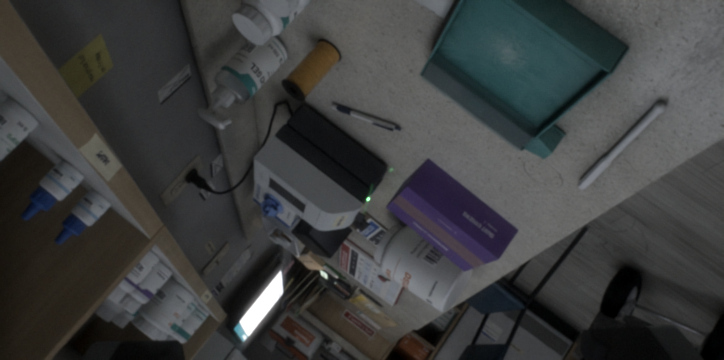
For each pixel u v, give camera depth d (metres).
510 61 0.654
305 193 1.074
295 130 1.108
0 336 0.653
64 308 0.667
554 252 3.133
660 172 0.675
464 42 0.677
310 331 3.559
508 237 0.987
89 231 0.696
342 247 1.724
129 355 0.106
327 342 3.767
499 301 2.667
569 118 0.700
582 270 3.095
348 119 1.072
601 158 0.720
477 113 0.711
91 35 0.759
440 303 1.188
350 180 1.093
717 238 2.248
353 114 1.023
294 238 1.802
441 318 3.665
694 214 2.224
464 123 0.847
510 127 0.716
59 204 0.703
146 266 0.850
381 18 0.777
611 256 2.814
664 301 2.831
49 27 0.690
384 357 3.524
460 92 0.724
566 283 3.326
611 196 0.766
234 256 2.130
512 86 0.685
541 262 3.317
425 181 0.984
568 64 0.604
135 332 1.346
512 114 0.712
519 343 3.607
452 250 1.071
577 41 0.561
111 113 0.907
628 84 0.604
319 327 3.501
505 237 0.986
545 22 0.562
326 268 2.569
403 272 1.214
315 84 0.898
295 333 3.552
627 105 0.627
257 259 2.502
